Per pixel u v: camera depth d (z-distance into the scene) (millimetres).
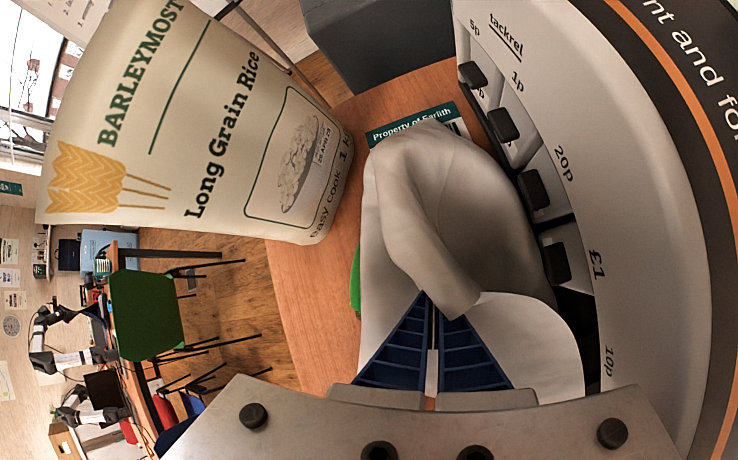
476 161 119
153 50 54
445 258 94
